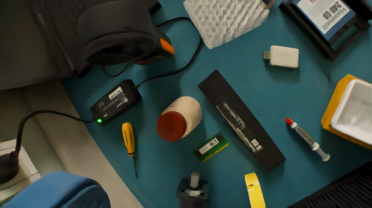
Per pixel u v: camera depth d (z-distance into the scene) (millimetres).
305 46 265
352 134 221
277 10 267
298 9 249
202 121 315
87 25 141
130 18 149
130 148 333
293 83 277
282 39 272
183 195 277
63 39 328
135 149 348
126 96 306
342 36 249
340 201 239
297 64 261
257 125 280
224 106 287
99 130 361
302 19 255
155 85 324
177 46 308
